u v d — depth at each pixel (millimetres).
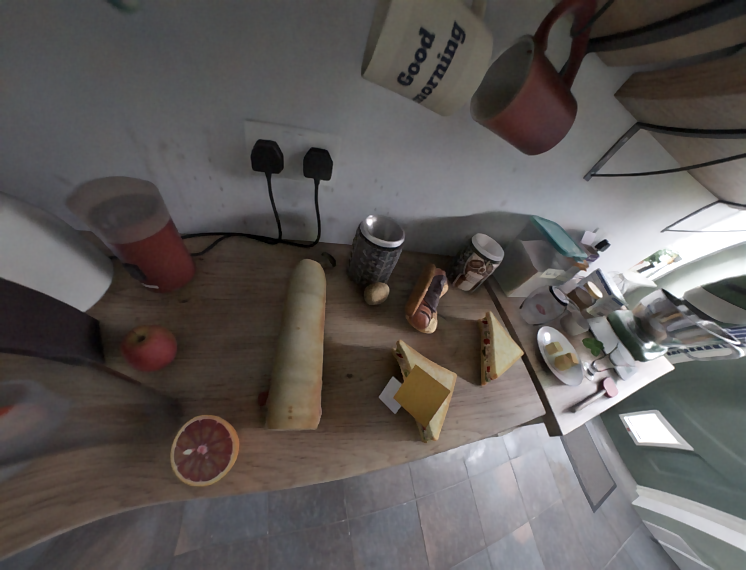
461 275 486
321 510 811
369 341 362
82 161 242
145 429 204
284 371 233
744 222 836
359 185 377
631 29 190
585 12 137
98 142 229
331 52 213
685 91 224
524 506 1009
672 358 1108
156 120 226
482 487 1027
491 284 566
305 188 363
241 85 222
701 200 533
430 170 372
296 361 241
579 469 1211
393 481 952
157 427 210
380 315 400
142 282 270
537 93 155
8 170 242
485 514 948
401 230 377
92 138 226
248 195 351
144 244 226
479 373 388
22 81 193
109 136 227
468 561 808
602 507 1099
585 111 294
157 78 197
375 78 153
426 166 365
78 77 190
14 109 205
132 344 204
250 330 314
